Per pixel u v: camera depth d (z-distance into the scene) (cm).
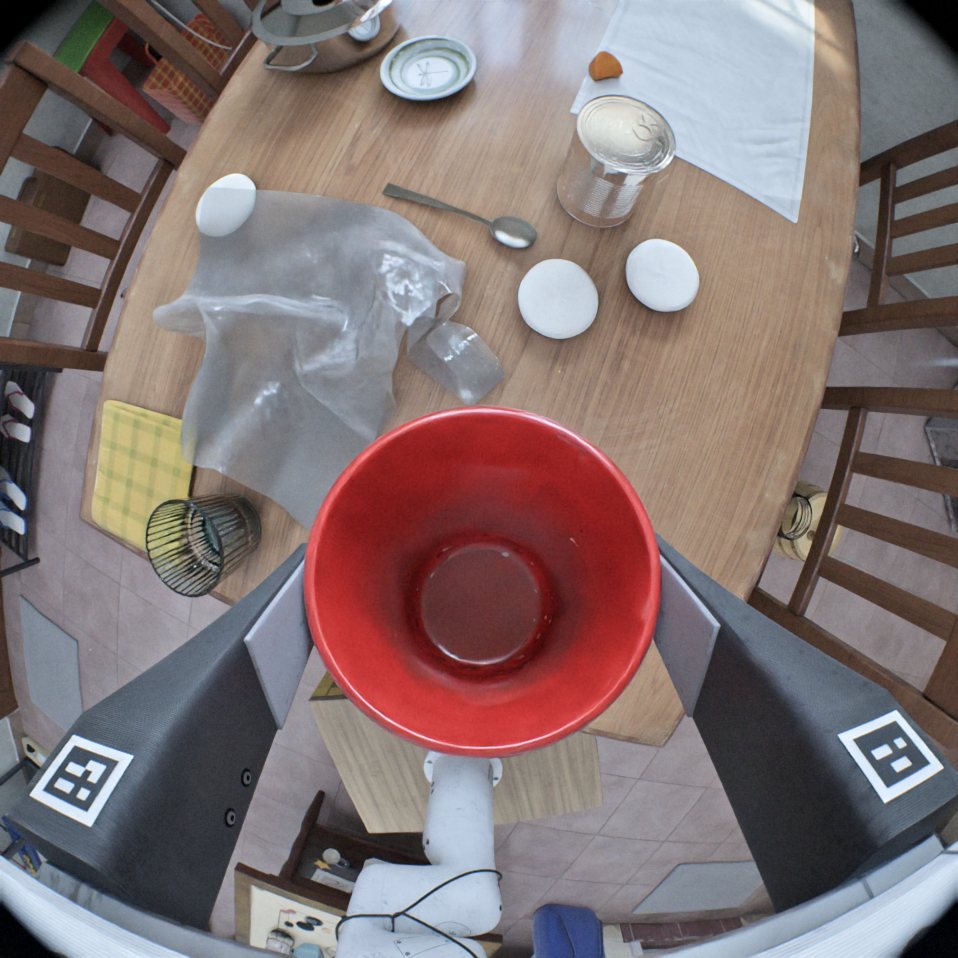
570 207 36.7
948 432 99.4
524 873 136.1
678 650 8.9
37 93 25.7
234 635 7.3
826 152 35.6
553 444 11.6
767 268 38.1
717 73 34.8
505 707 11.0
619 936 133.8
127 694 5.3
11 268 37.3
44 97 68.3
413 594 18.9
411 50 34.3
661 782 129.1
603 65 33.7
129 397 40.8
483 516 17.1
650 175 27.7
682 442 40.5
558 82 36.0
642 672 43.5
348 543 11.5
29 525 122.2
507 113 36.7
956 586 119.2
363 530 12.1
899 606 42.5
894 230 51.0
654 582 9.9
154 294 39.4
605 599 11.9
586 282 36.9
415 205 38.2
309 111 36.7
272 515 42.1
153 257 38.8
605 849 133.8
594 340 39.5
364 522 12.0
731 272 38.3
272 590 9.0
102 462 41.2
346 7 28.1
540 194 37.9
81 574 123.7
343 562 11.3
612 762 127.7
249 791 6.4
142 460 41.1
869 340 109.2
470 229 38.4
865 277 106.5
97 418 41.2
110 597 124.3
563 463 11.9
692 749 127.1
